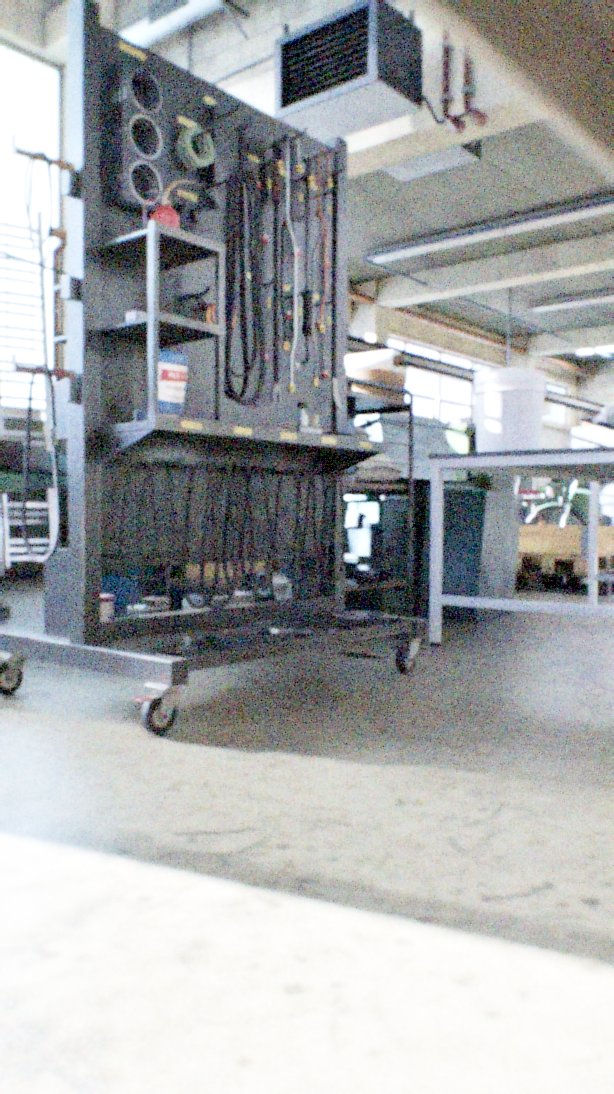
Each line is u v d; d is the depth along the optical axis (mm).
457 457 3541
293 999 983
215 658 2276
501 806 1643
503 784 1778
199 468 2695
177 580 4178
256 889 1272
